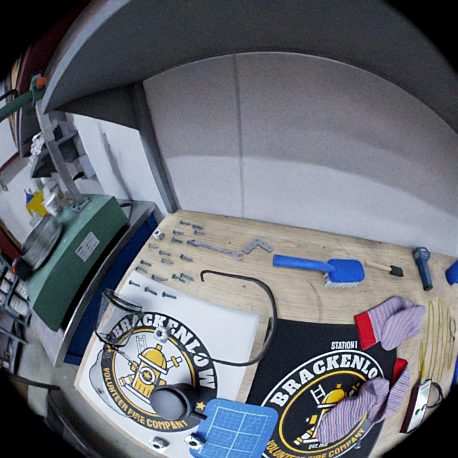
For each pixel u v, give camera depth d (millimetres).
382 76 93
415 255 279
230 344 241
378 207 307
